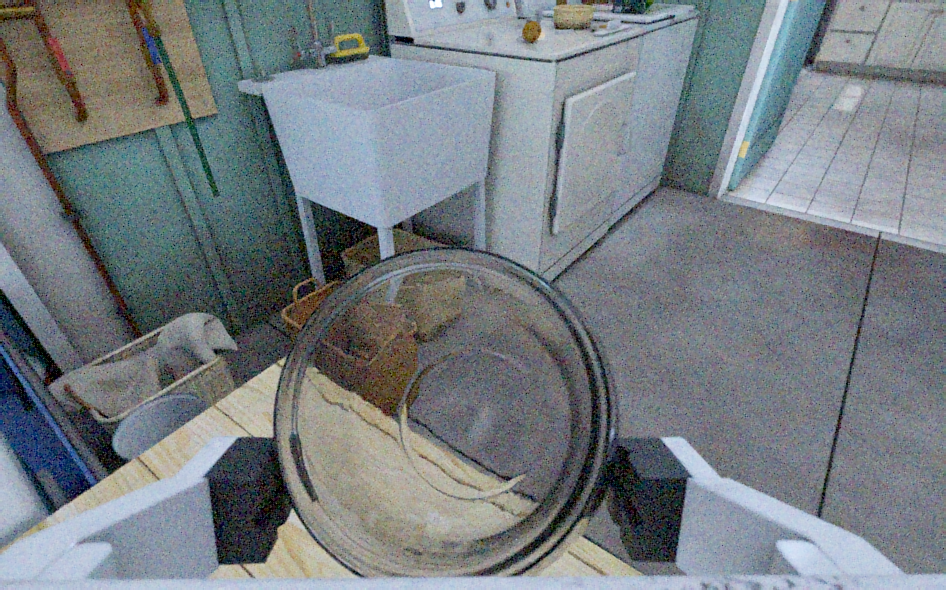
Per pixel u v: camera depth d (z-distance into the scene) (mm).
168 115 1367
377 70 1713
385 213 1363
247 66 1489
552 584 50
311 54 1552
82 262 1332
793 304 1927
